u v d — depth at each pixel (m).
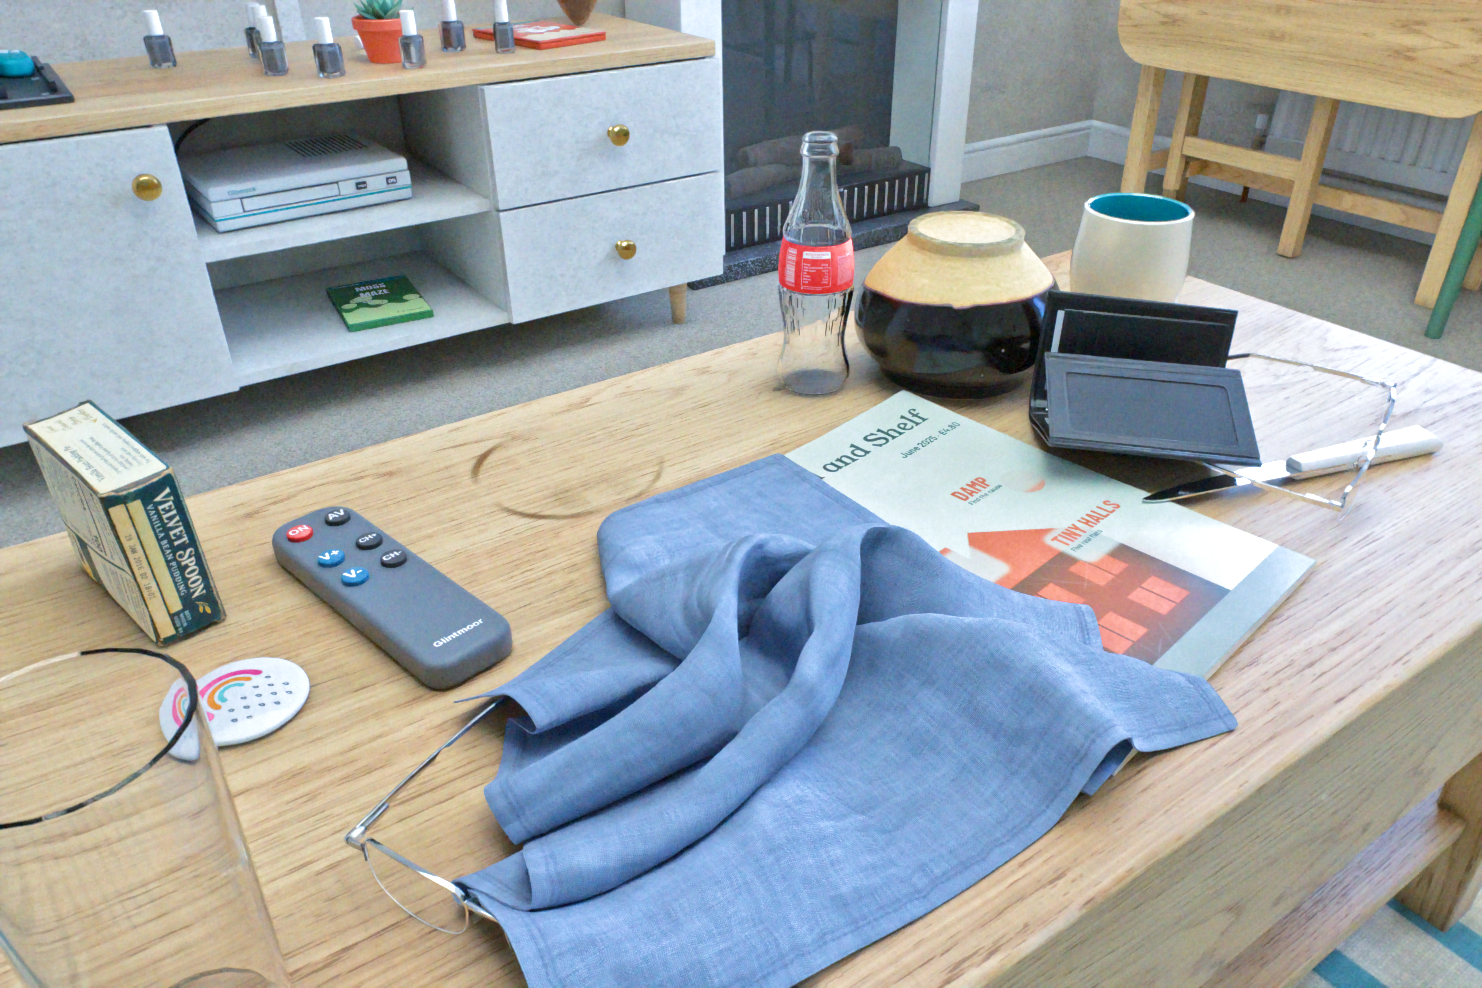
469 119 1.662
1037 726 0.447
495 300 1.808
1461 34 1.845
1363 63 1.987
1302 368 0.800
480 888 0.386
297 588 0.571
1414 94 1.933
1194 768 0.459
